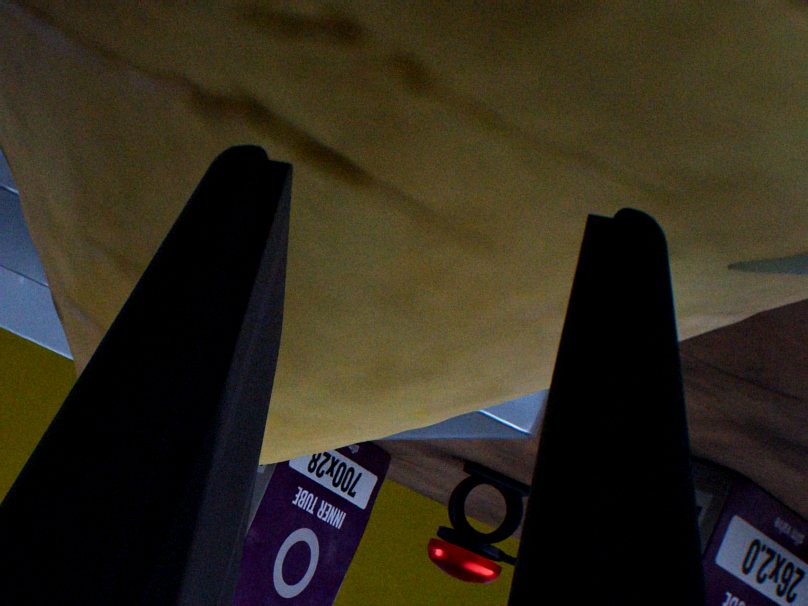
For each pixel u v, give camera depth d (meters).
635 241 0.082
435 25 0.096
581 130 0.100
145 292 0.080
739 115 0.096
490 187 0.107
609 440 0.076
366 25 0.099
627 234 0.082
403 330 0.122
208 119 0.112
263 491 0.951
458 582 1.733
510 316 0.120
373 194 0.111
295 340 0.126
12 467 1.669
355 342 0.125
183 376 0.077
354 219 0.113
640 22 0.091
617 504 0.074
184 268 0.081
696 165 0.100
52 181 0.129
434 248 0.114
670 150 0.099
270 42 0.103
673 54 0.093
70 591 0.071
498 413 0.525
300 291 0.121
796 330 0.485
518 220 0.109
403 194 0.110
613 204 0.106
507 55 0.096
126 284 0.131
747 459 0.658
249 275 0.081
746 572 0.700
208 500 0.081
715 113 0.096
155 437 0.076
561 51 0.095
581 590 0.072
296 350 0.127
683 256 0.111
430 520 1.727
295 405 0.134
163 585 0.075
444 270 0.116
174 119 0.114
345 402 0.132
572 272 0.114
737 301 0.121
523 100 0.099
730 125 0.096
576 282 0.082
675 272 0.114
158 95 0.113
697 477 0.690
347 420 0.136
